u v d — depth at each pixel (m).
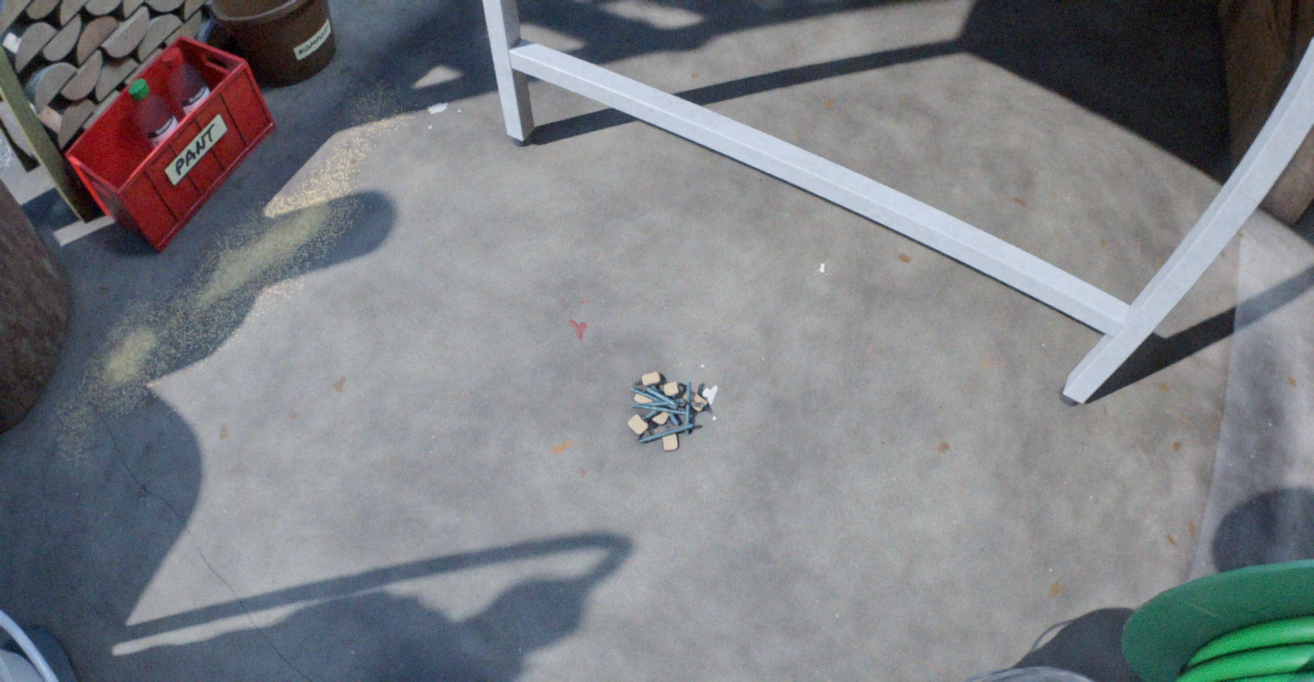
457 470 1.053
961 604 0.965
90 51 1.136
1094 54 1.503
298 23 1.305
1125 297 1.199
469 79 1.419
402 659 0.927
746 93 1.402
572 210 1.268
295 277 1.204
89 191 1.216
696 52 1.455
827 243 1.240
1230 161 1.371
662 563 0.995
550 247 1.232
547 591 0.976
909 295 1.195
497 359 1.136
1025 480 1.047
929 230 0.993
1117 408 1.101
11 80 0.944
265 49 1.319
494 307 1.179
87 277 1.207
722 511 1.030
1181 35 1.573
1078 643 0.931
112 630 0.911
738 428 1.087
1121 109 1.421
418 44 1.472
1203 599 0.358
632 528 1.018
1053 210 1.284
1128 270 1.226
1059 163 1.339
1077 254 1.239
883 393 1.114
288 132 1.361
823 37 1.484
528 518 1.023
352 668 0.917
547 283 1.200
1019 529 1.013
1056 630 0.941
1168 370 1.132
